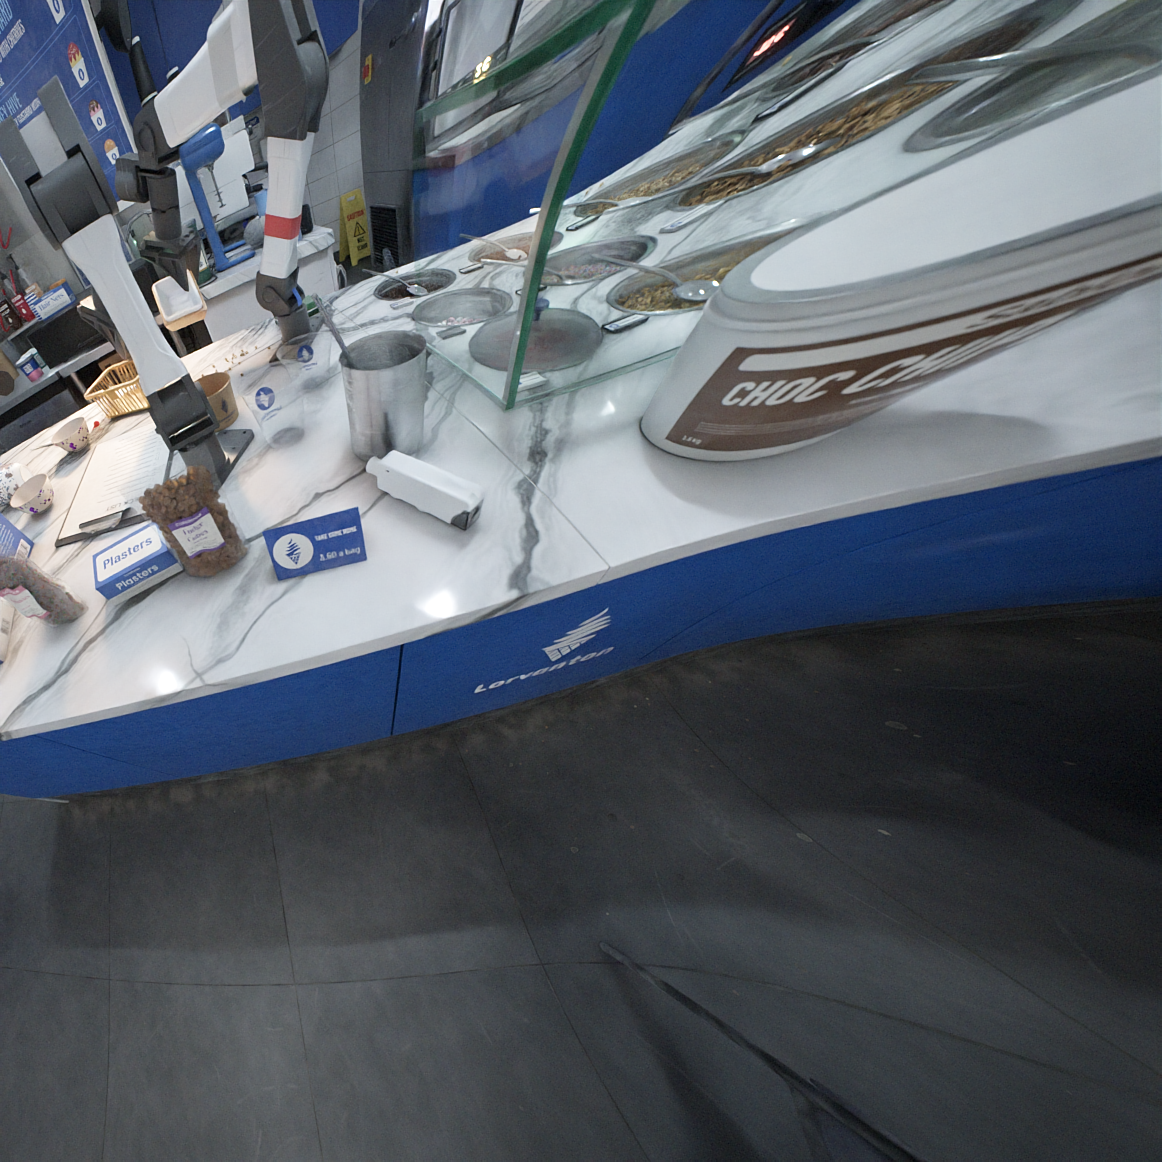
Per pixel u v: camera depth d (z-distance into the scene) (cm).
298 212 51.4
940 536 38.0
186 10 207.0
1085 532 40.1
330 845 96.7
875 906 59.1
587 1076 58.3
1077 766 62.7
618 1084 57.3
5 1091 88.3
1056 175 20.0
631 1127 55.7
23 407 165.8
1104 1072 53.0
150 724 60.8
